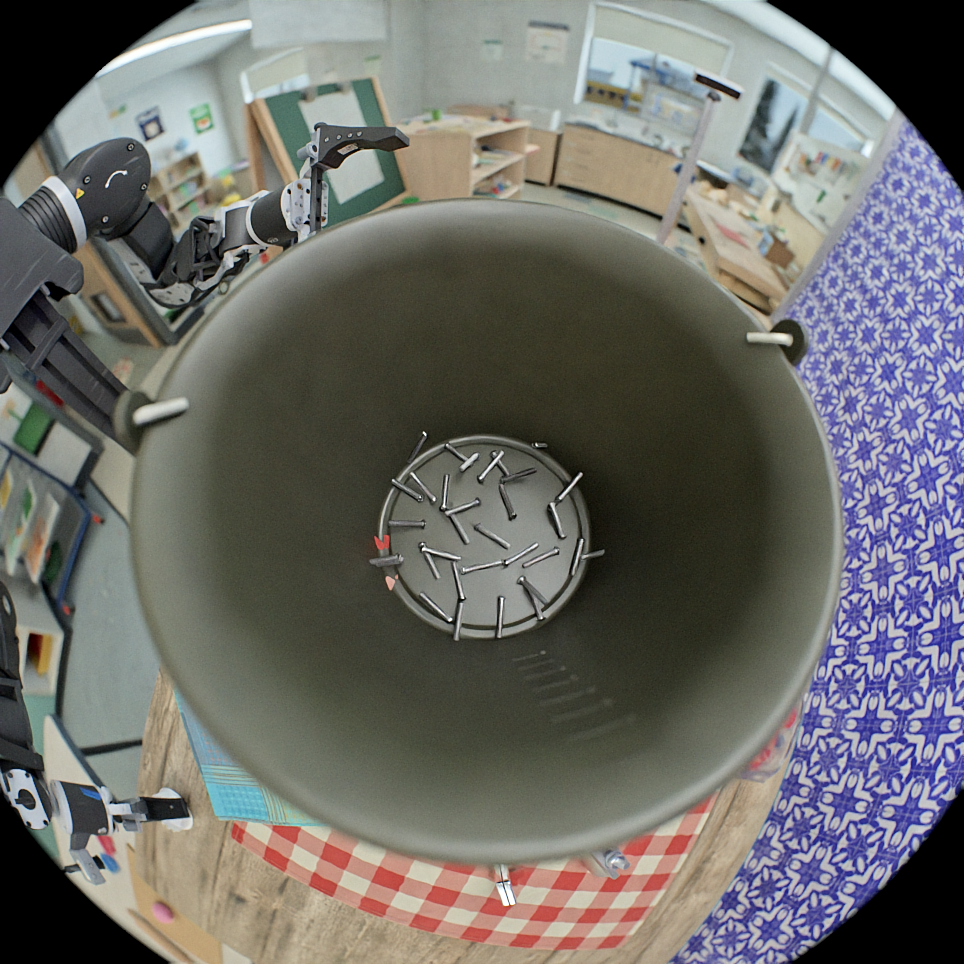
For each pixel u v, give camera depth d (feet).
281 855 0.548
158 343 5.064
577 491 1.122
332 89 1.698
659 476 0.735
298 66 4.972
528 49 4.468
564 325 0.756
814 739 0.636
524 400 1.021
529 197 8.179
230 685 0.221
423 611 0.952
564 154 7.373
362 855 0.602
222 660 0.236
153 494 0.277
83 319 5.386
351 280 0.560
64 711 1.886
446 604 0.953
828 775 0.460
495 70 5.571
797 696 0.200
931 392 0.454
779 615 0.283
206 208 9.496
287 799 0.164
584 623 0.742
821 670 0.795
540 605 0.961
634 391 0.748
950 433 0.364
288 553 0.505
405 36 3.863
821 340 1.241
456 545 1.025
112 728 2.161
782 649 0.248
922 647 0.342
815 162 1.758
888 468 0.719
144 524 0.253
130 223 0.479
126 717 2.333
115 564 3.260
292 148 1.889
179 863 0.377
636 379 0.726
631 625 0.562
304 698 0.264
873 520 0.771
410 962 0.340
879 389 0.785
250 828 0.578
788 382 0.395
